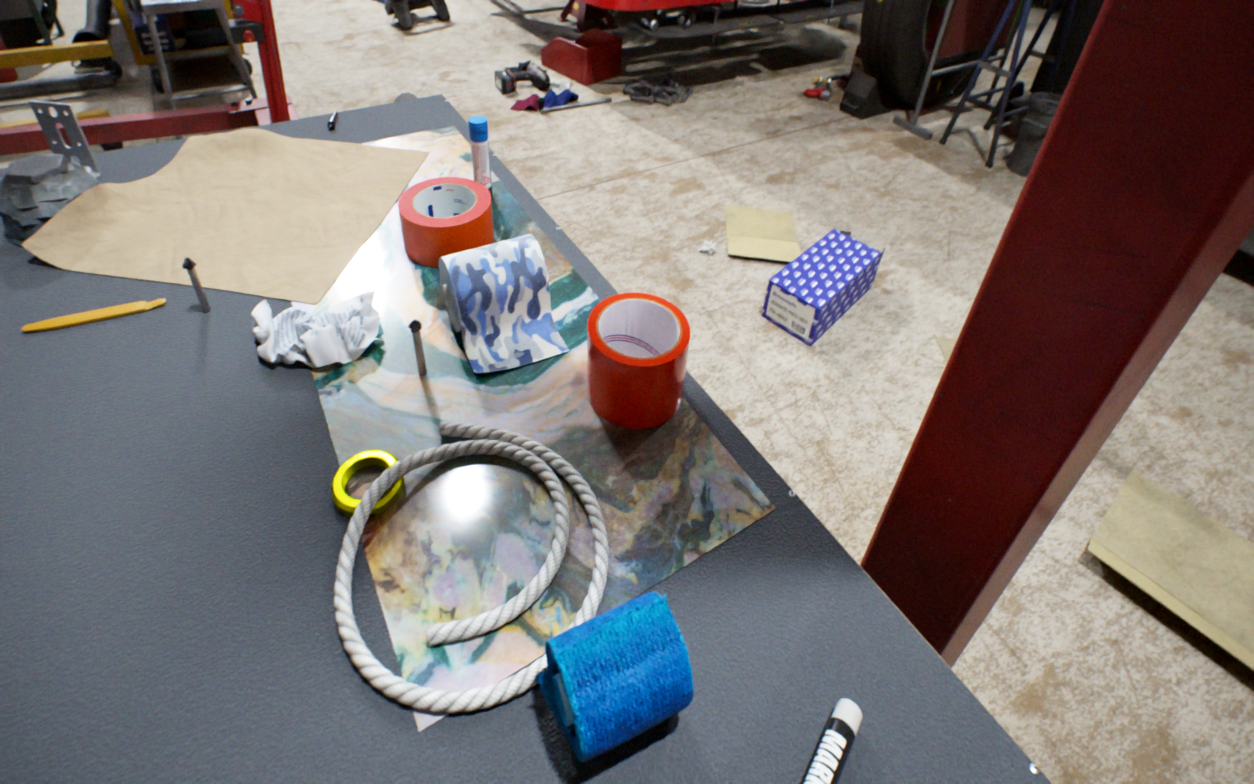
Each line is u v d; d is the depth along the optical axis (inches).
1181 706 50.92
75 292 26.54
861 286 87.25
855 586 18.77
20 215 27.99
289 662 16.29
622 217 101.68
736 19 140.13
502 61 151.72
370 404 22.89
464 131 40.17
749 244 97.28
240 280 27.70
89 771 14.35
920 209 109.53
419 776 14.63
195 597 17.39
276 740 15.00
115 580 17.61
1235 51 11.93
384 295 27.53
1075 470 18.56
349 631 16.48
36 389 22.53
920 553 21.86
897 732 15.90
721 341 80.75
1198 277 14.41
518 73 139.33
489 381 24.08
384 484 19.44
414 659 16.51
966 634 23.64
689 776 14.95
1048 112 114.37
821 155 123.21
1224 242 14.06
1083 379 15.75
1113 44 13.50
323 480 20.43
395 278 28.47
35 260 27.97
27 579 17.50
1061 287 15.65
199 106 123.62
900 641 17.62
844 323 84.92
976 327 17.89
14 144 95.09
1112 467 69.00
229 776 14.42
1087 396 15.78
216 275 27.86
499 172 36.41
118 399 22.41
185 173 34.25
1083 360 15.64
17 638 16.35
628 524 19.87
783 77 154.77
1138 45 13.15
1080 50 123.10
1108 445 71.35
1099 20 13.64
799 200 109.30
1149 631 55.42
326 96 130.70
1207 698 51.50
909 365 79.44
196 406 22.38
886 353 80.89
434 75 142.63
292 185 33.90
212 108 104.75
